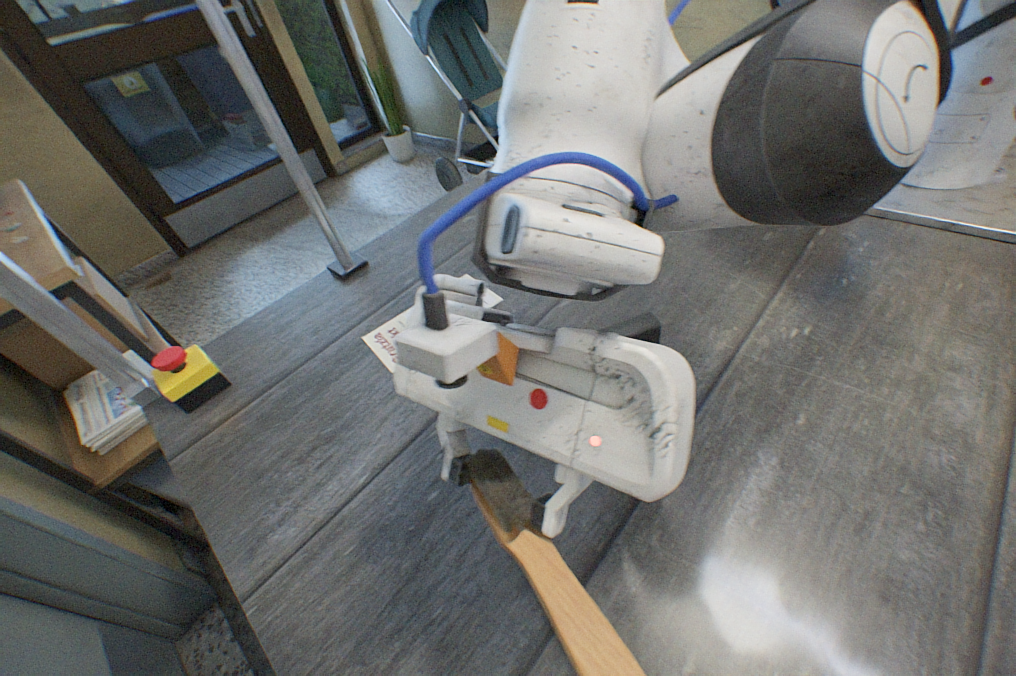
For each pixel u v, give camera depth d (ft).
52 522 2.697
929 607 1.124
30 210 3.452
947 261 1.980
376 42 9.760
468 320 0.690
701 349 1.845
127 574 3.077
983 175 2.228
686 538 1.332
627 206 0.791
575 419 0.738
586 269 0.594
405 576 1.384
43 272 2.584
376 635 1.279
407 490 1.596
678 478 0.692
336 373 2.095
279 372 2.165
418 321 0.971
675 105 0.771
